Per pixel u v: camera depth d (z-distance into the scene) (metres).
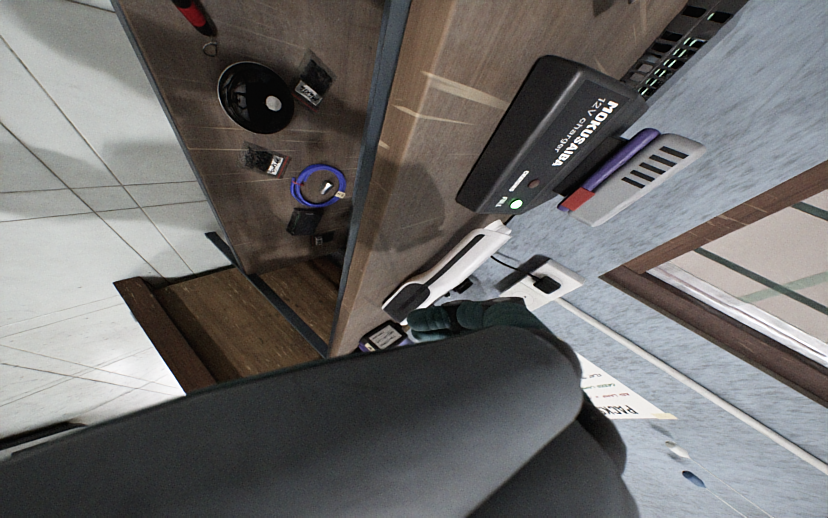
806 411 0.383
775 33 0.243
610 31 0.149
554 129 0.141
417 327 0.091
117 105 0.508
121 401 1.384
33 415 1.046
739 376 0.414
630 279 0.459
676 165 0.157
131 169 0.604
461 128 0.131
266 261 0.797
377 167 0.134
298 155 0.567
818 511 0.448
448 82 0.099
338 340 0.403
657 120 0.321
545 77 0.124
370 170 0.164
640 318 0.464
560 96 0.125
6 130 0.448
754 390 0.411
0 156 0.466
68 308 0.779
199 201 0.771
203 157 0.448
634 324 0.477
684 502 0.636
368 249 0.187
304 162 0.592
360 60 0.487
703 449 0.525
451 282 0.294
